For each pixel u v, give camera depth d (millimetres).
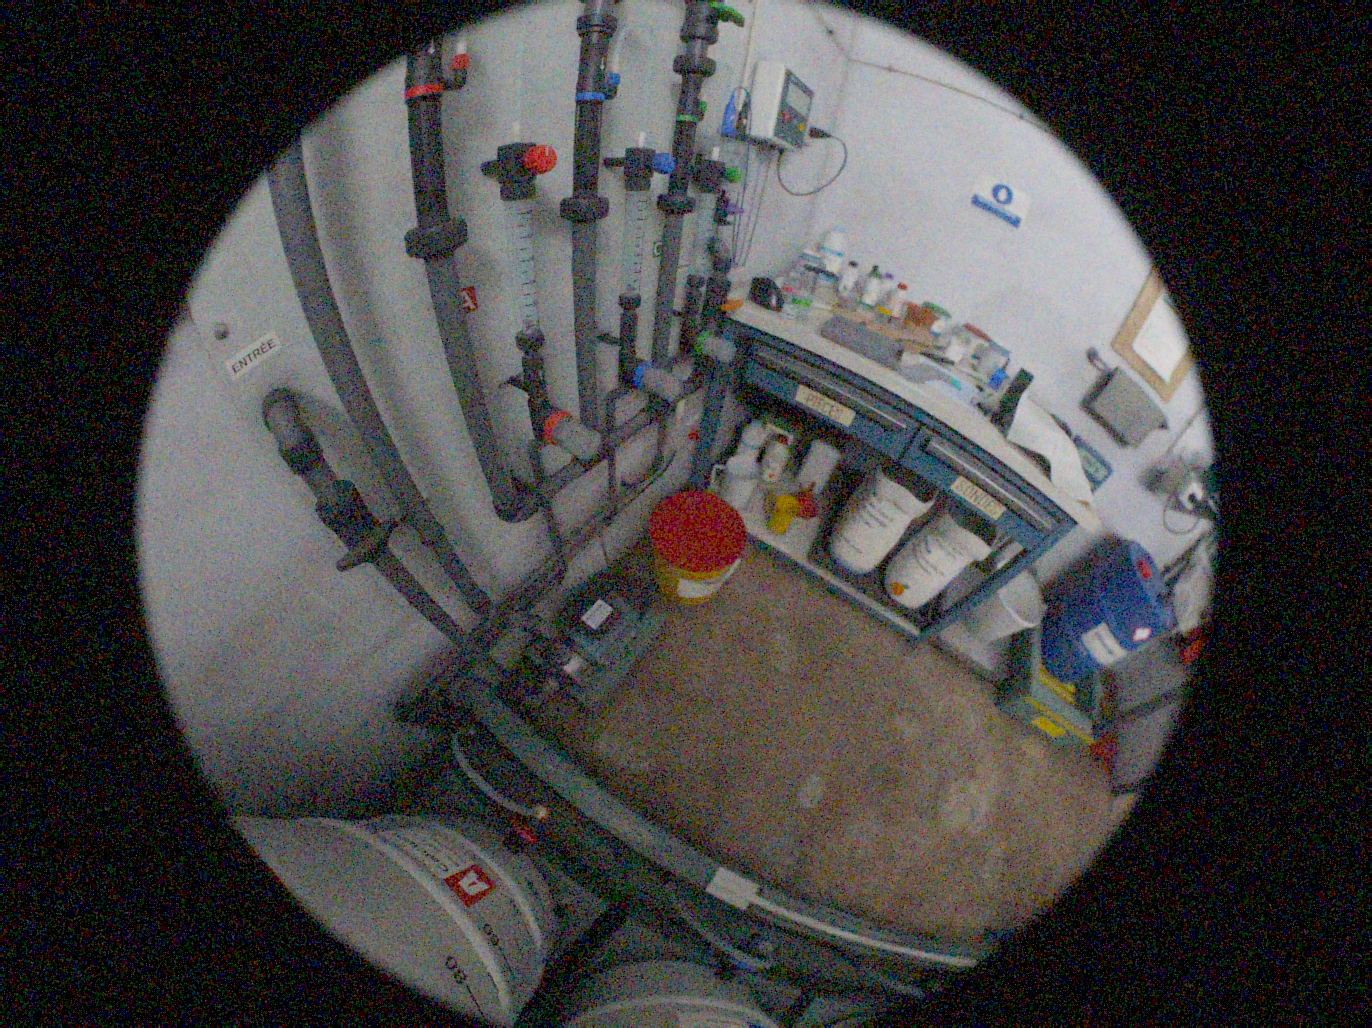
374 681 528
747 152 467
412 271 284
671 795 862
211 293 110
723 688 1077
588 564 1120
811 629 1230
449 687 700
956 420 658
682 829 801
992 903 538
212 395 159
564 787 693
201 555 190
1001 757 914
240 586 249
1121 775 680
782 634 1209
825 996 358
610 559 1249
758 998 369
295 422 215
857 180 859
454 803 615
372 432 290
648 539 1393
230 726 239
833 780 906
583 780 710
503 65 172
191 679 180
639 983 342
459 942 197
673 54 279
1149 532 762
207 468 178
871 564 1152
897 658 1178
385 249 242
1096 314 603
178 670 161
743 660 1140
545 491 615
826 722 1025
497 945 245
